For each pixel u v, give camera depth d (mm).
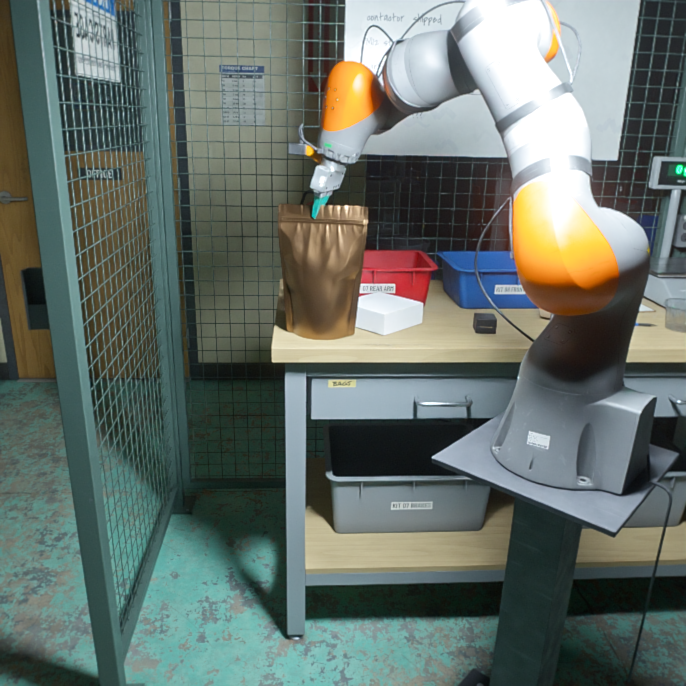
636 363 1611
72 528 2318
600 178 10430
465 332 1649
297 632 1829
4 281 3406
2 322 3472
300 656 1789
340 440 2158
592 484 1065
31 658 1755
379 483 1849
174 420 2327
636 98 9282
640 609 1983
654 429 2156
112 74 1653
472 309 1850
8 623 1874
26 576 2069
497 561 1806
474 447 1203
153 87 1956
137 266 3412
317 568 1765
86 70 1451
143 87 1907
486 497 1890
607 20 1968
